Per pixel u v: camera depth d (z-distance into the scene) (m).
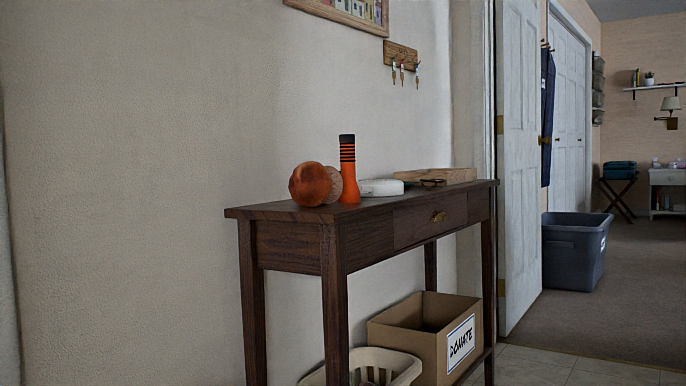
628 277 3.563
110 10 0.957
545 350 2.340
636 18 6.373
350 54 1.648
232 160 1.222
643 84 6.388
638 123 6.450
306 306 1.472
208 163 1.160
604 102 6.635
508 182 2.490
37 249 0.854
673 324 2.620
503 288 2.470
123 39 0.980
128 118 0.991
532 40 2.939
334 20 1.552
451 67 2.368
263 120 1.310
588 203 6.003
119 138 0.975
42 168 0.859
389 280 1.890
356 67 1.680
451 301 1.938
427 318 1.997
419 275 2.107
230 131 1.215
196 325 1.137
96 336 0.942
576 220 3.823
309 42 1.467
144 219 1.023
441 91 2.274
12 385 0.811
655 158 6.294
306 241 1.102
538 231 3.140
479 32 2.297
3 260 0.798
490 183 1.830
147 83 1.025
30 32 0.840
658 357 2.225
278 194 1.363
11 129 0.818
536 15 3.021
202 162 1.145
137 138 1.008
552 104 3.606
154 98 1.039
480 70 2.308
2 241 0.797
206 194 1.156
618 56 6.510
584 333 2.535
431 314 1.987
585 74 5.913
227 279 1.213
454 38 2.370
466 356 1.740
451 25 2.362
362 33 1.708
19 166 0.829
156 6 1.040
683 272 3.651
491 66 2.345
